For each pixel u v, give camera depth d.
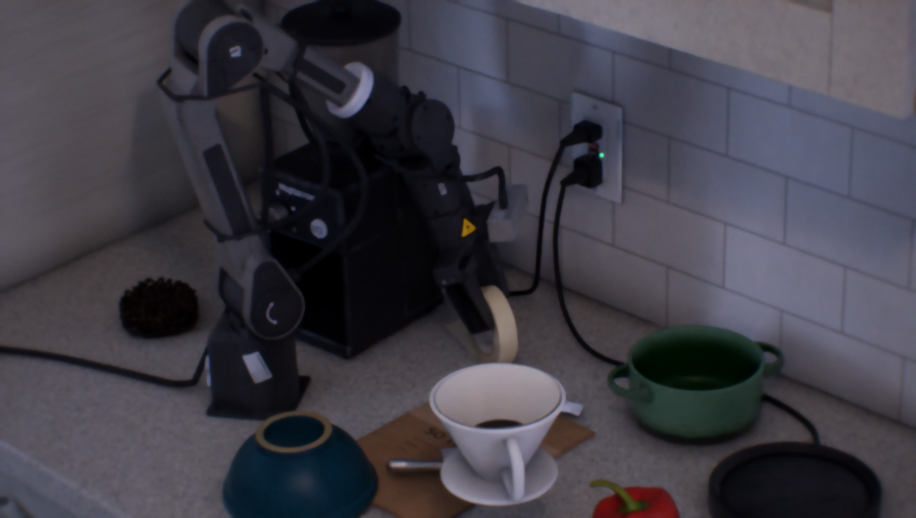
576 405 2.311
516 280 2.581
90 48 2.587
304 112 2.163
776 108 2.247
